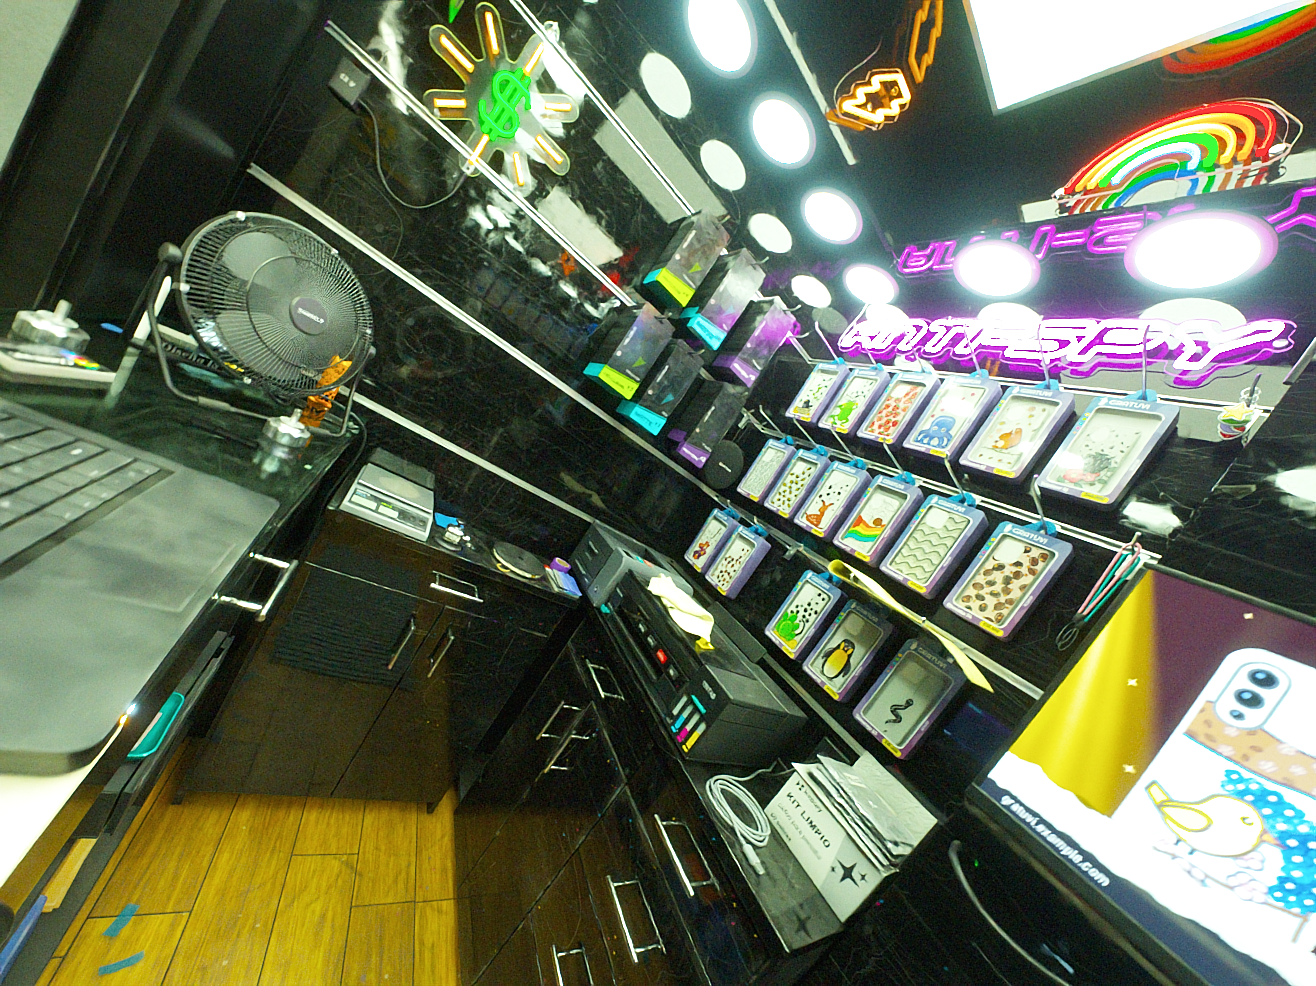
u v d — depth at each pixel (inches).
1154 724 15.40
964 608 30.11
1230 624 14.78
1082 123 30.59
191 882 31.98
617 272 41.36
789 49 30.98
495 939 33.87
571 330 41.69
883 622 33.55
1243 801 13.27
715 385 48.37
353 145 29.71
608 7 32.70
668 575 47.17
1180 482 25.38
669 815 27.18
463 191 33.63
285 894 34.87
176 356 23.34
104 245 21.17
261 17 22.32
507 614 41.97
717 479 54.38
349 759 40.56
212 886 32.53
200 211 26.73
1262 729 13.47
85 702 7.46
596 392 45.31
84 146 19.49
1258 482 17.92
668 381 43.64
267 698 34.82
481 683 43.87
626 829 29.18
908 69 34.42
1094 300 33.35
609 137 36.45
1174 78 25.64
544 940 30.12
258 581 37.42
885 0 31.14
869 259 45.77
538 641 44.94
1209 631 15.12
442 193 33.09
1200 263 26.86
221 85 22.51
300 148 28.58
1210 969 12.60
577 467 47.78
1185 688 15.11
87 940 26.46
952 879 19.92
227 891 32.82
